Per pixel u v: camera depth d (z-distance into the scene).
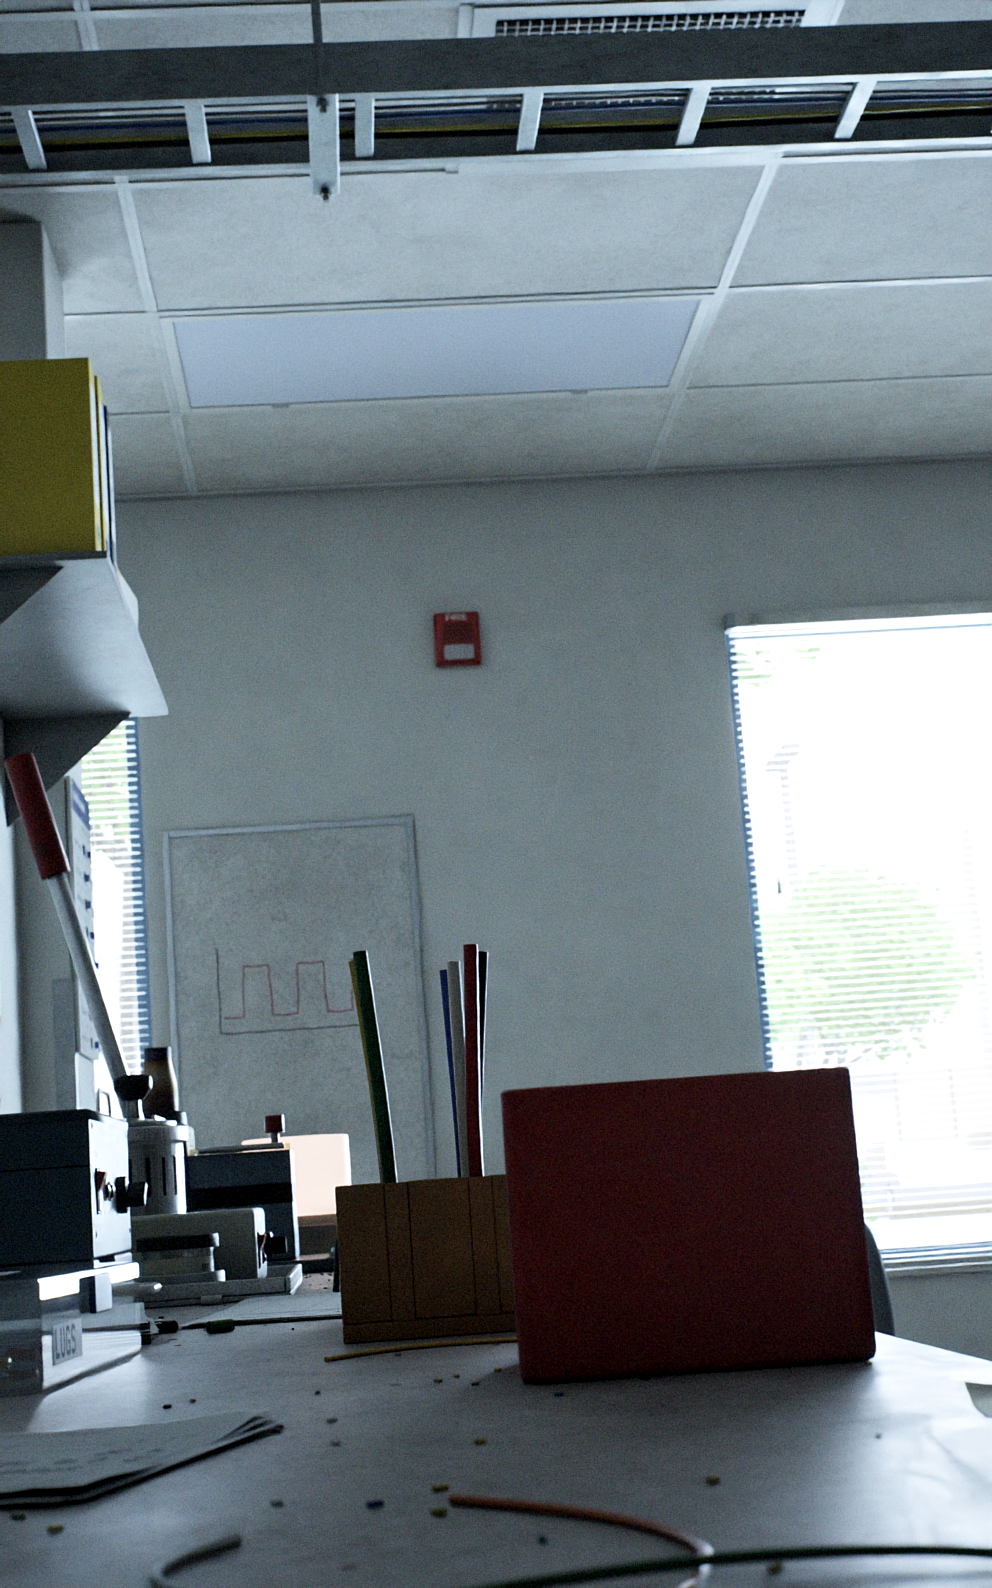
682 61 3.030
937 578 6.082
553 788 5.918
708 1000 5.846
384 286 4.695
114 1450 0.563
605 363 5.217
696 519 6.070
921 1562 0.336
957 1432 0.492
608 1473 0.464
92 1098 4.234
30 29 3.586
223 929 5.790
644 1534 0.381
